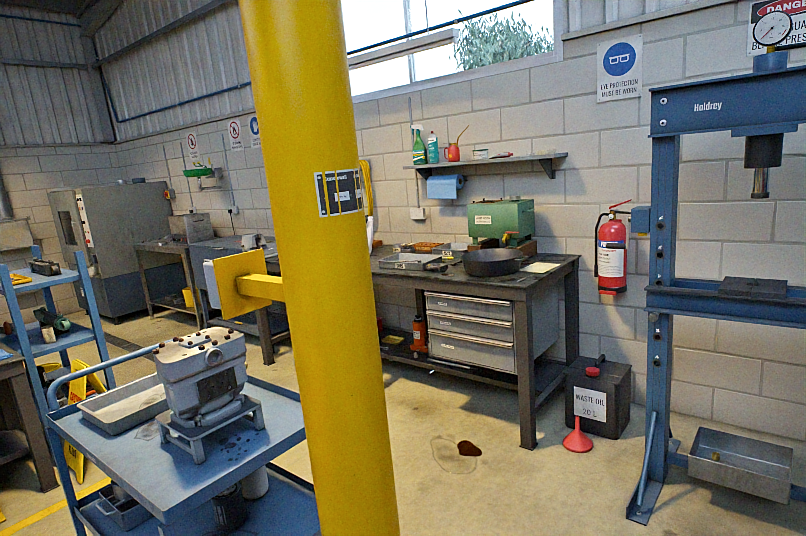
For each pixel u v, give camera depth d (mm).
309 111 786
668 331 2042
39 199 5963
